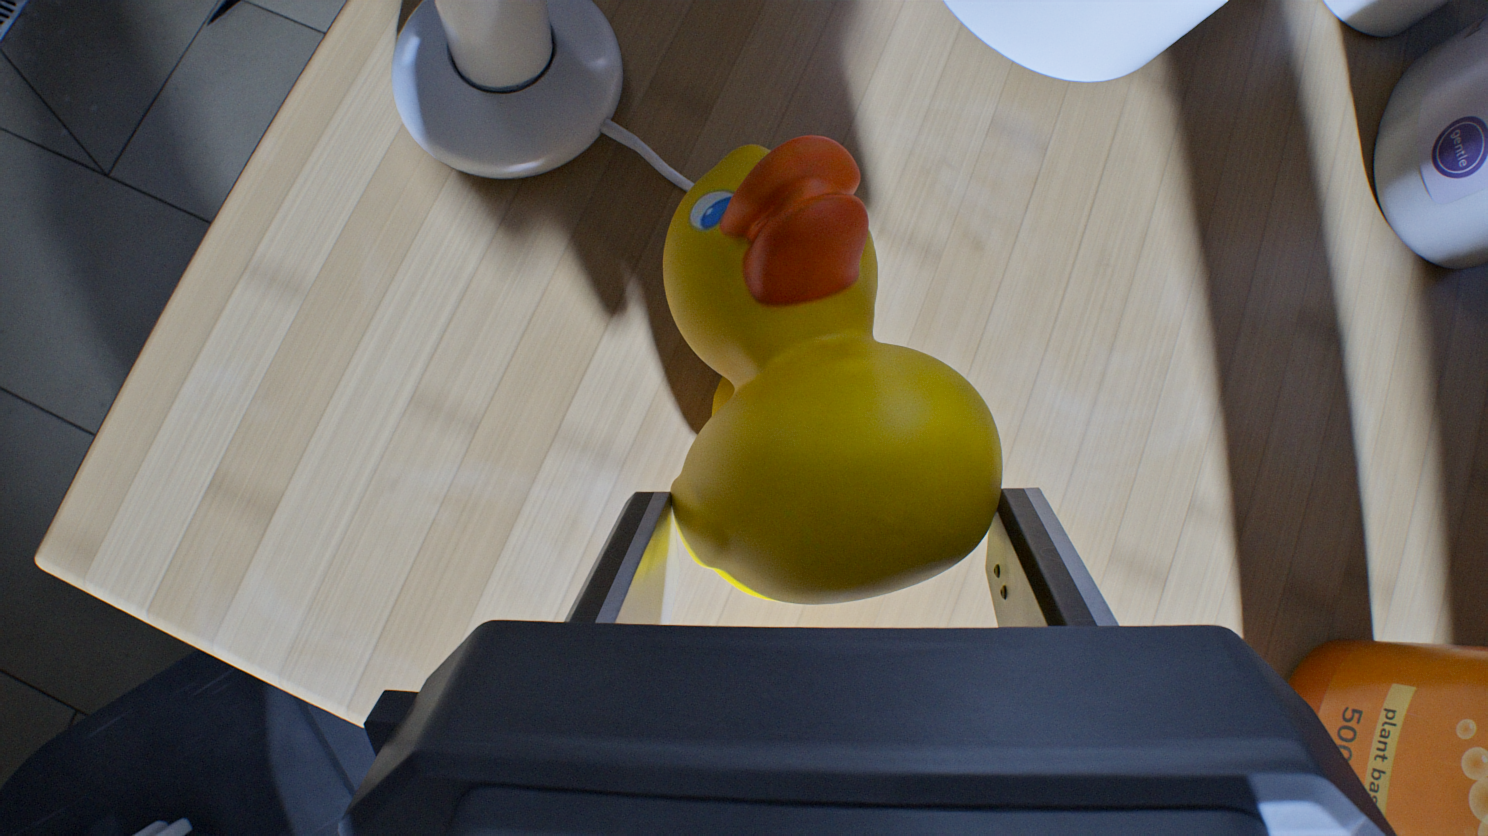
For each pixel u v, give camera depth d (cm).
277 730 76.6
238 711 76.5
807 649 9.4
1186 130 24.5
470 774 8.3
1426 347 24.3
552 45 20.7
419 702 10.2
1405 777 17.1
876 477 12.4
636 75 22.9
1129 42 10.6
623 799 8.0
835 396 13.0
